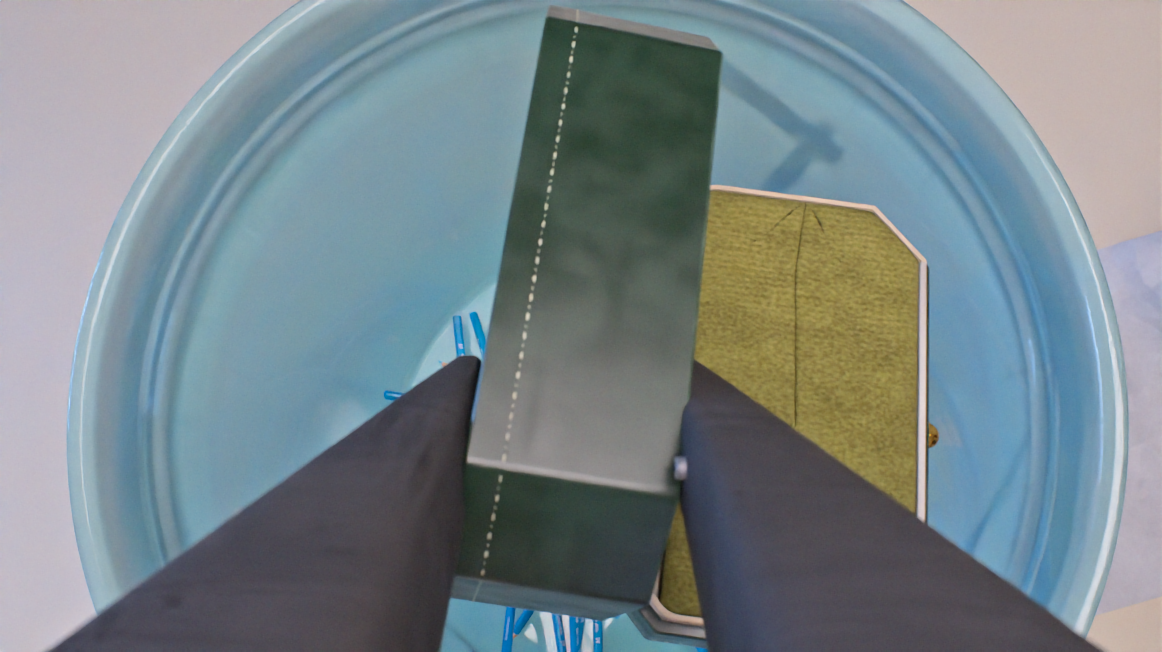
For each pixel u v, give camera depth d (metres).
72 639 0.076
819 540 0.091
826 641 0.075
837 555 0.088
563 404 0.129
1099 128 0.570
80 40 0.636
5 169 0.619
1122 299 0.545
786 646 0.076
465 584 0.141
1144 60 0.577
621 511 0.128
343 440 0.117
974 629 0.076
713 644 0.100
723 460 0.111
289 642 0.075
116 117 0.621
